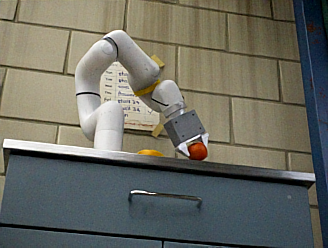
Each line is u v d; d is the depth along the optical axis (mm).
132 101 2008
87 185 1304
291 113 2126
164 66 2121
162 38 2185
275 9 2375
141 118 1981
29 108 1925
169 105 1795
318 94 2011
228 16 2306
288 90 2175
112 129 1609
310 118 2018
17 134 1870
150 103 1854
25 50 2037
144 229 1278
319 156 1910
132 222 1281
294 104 2154
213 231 1308
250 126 2062
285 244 1326
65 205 1271
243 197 1365
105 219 1272
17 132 1874
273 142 2047
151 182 1339
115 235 1269
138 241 1262
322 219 1835
